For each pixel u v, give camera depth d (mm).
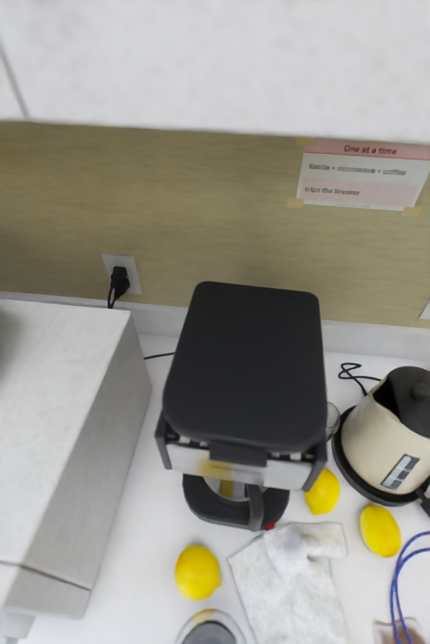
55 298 798
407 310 721
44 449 385
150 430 669
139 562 518
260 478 400
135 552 527
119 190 592
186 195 586
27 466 372
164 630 466
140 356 616
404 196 544
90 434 433
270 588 494
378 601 491
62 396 434
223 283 506
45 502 348
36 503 346
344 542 536
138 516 562
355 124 195
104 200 610
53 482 361
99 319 533
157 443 369
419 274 651
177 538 541
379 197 550
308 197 563
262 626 469
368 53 171
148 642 457
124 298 789
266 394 372
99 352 486
